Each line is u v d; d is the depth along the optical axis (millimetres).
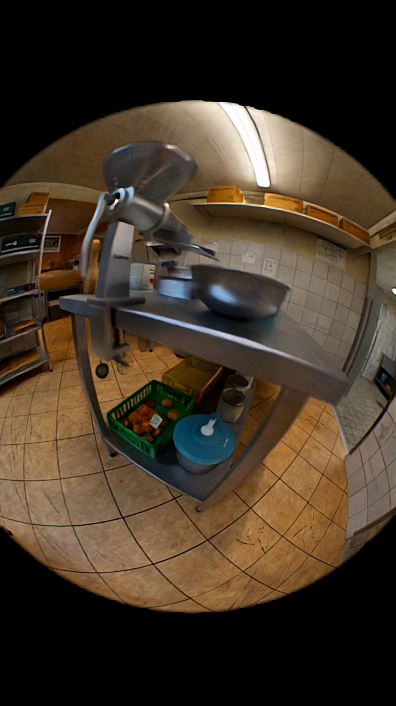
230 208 1218
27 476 373
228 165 724
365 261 823
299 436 1076
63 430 804
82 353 463
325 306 1339
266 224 1298
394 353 1837
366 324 1076
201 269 241
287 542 304
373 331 1205
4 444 418
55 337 2068
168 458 642
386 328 1895
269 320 372
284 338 226
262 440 241
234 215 1377
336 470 686
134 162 104
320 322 1430
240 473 298
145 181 147
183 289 464
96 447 792
